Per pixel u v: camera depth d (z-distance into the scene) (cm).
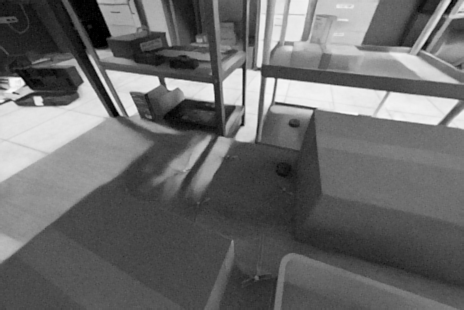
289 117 96.3
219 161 61.7
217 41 55.4
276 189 52.8
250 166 59.9
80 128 114.2
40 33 235.6
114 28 213.7
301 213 39.4
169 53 79.8
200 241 27.3
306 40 216.4
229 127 90.8
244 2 75.4
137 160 62.0
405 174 31.2
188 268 24.6
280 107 104.9
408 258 33.8
